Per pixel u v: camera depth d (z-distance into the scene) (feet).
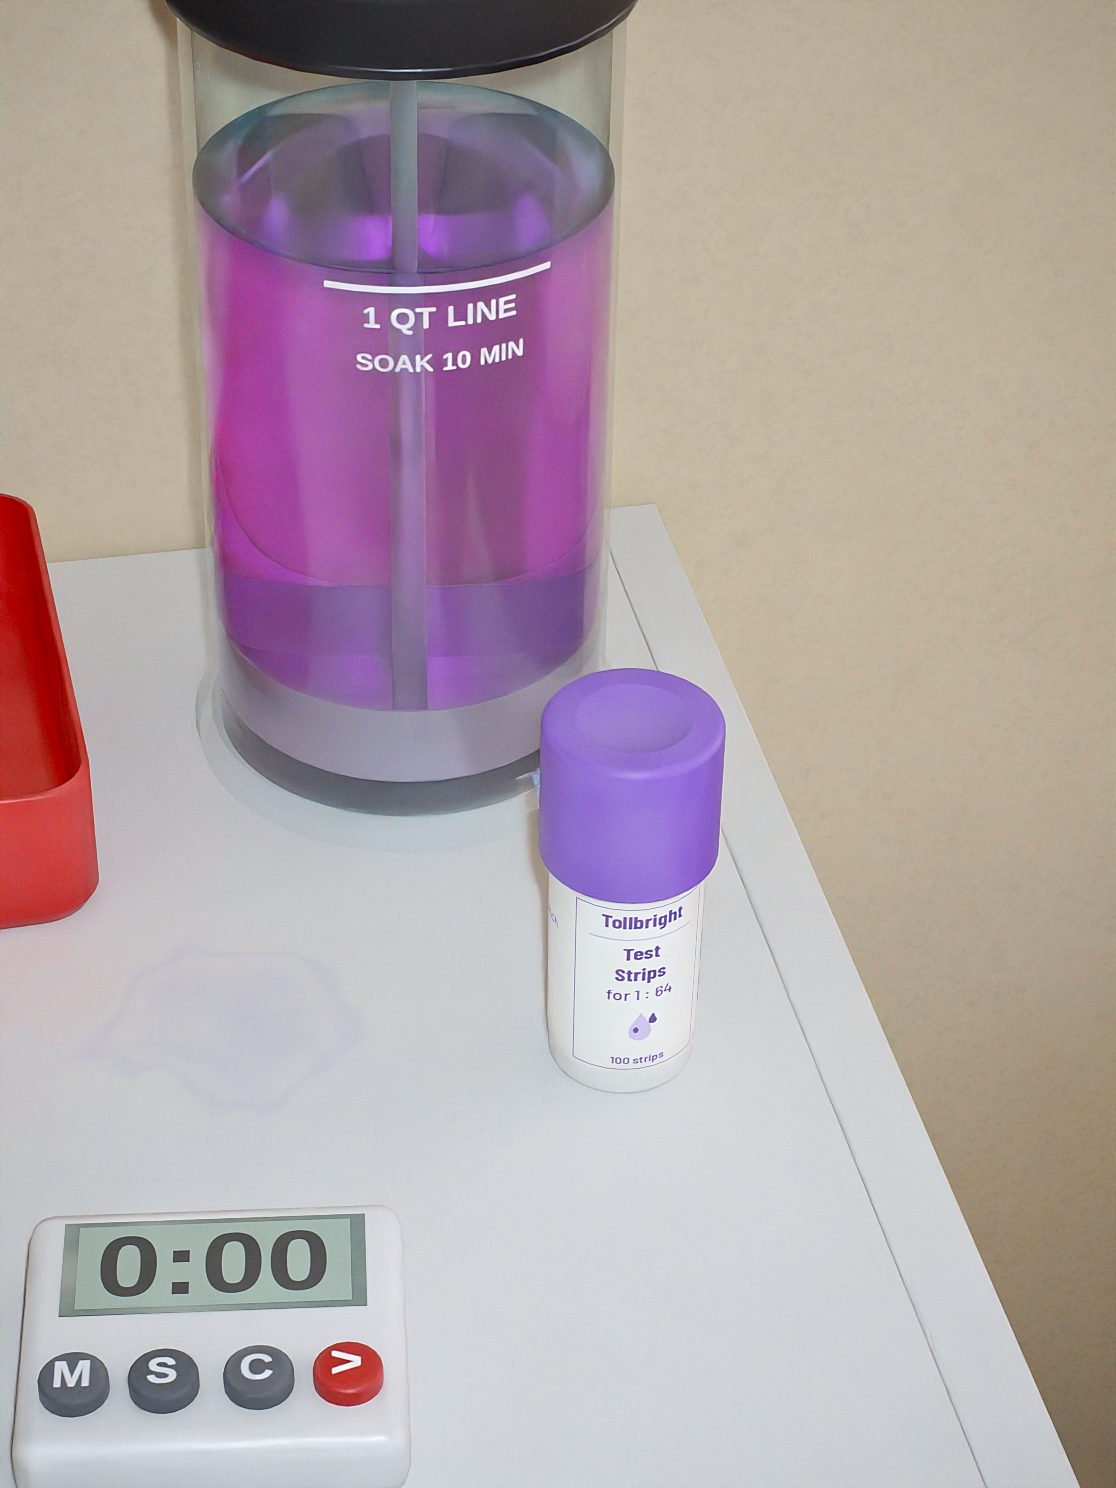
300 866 2.524
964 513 3.043
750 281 2.843
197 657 2.746
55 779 2.579
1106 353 2.968
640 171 2.755
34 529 2.661
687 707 2.191
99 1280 2.085
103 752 2.637
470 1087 2.326
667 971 2.254
